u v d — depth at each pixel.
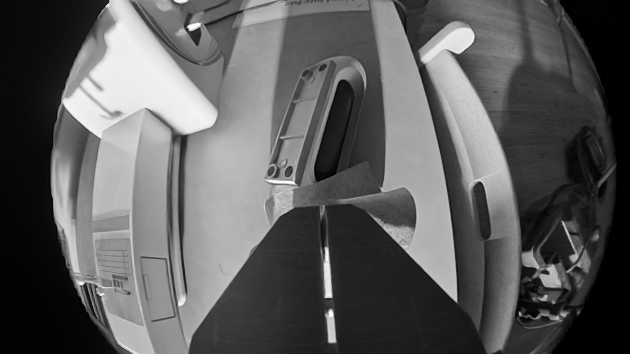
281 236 0.083
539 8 1.362
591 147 0.873
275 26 0.316
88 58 0.093
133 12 0.099
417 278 0.064
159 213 0.191
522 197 0.911
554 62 1.131
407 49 0.282
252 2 0.344
